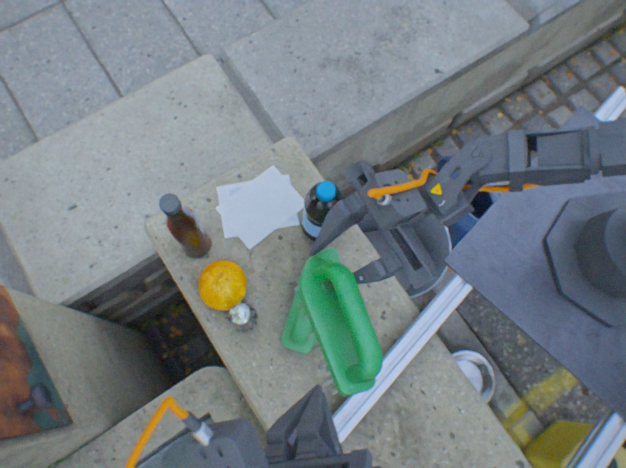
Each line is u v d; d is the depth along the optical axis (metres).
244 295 0.789
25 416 0.562
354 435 0.734
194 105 1.135
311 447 0.433
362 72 1.178
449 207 0.505
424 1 1.246
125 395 0.956
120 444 0.810
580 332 0.755
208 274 0.765
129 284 1.138
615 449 0.713
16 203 1.050
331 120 1.137
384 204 0.441
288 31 1.205
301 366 0.760
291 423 0.466
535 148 0.527
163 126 1.116
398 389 0.756
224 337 0.769
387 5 1.238
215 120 1.125
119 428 0.817
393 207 0.444
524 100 1.747
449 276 1.548
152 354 1.375
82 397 0.762
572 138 0.476
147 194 1.067
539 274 0.779
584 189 0.825
